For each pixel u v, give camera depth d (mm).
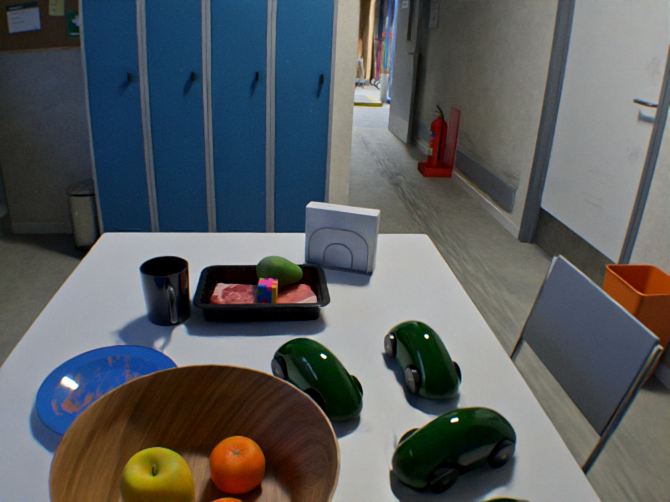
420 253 1141
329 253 1039
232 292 882
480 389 707
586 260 2580
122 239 1136
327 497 444
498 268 2822
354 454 587
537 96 2952
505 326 2254
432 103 5125
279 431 569
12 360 699
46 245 2820
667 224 1882
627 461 1493
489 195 3721
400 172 4635
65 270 2544
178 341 781
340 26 2666
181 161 2402
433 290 980
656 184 1943
